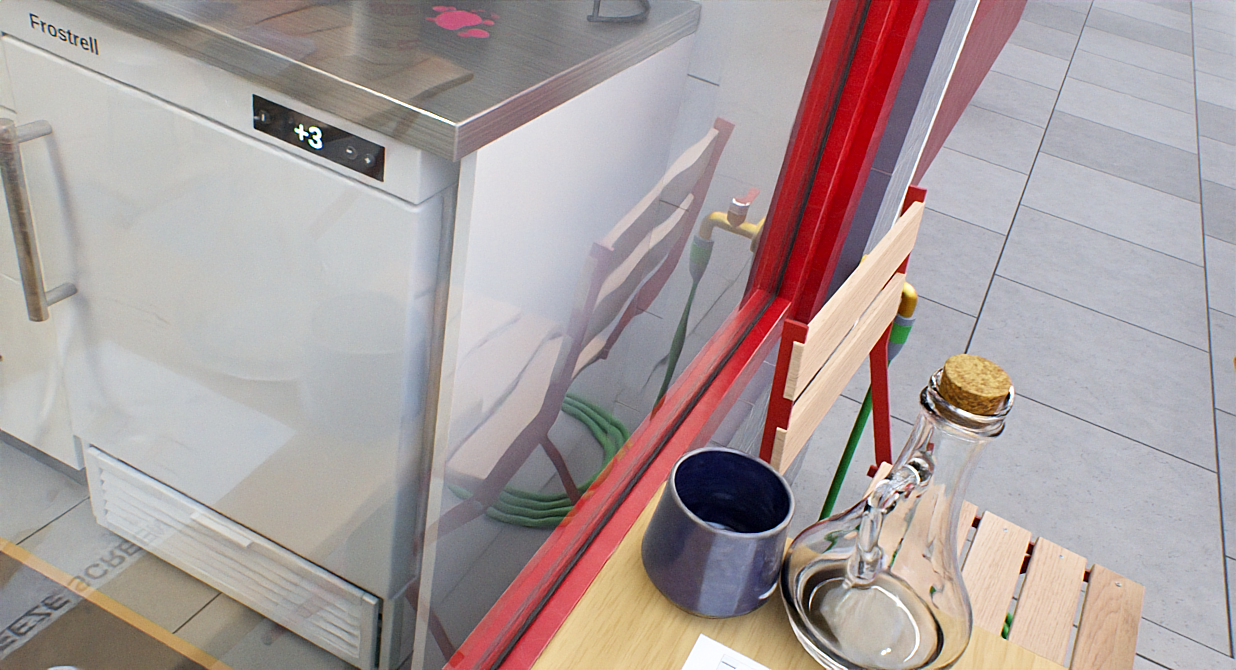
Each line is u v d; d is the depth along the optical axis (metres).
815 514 1.924
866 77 1.170
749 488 0.645
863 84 1.175
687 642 0.601
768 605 0.637
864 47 1.155
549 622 0.831
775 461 0.959
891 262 1.135
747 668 0.593
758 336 1.255
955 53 1.526
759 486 0.639
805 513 1.921
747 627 0.619
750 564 0.587
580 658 0.577
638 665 0.581
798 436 0.990
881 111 1.248
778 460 0.957
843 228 1.367
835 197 1.315
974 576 1.207
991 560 1.236
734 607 0.600
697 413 1.101
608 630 0.597
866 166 1.329
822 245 1.354
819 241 1.350
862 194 1.404
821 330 0.929
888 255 1.105
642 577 0.636
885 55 1.208
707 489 0.655
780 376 0.918
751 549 0.580
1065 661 1.742
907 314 1.457
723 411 1.175
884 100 1.233
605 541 0.917
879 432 1.365
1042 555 1.262
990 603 1.175
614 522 0.939
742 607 0.603
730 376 1.172
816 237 1.309
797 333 0.889
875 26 1.140
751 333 1.258
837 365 1.051
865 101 1.232
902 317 1.459
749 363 1.214
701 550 0.583
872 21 1.139
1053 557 1.263
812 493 1.973
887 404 1.340
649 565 0.616
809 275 1.382
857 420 1.576
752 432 1.331
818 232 1.307
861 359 1.166
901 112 1.331
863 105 1.230
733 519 0.667
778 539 0.590
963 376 0.522
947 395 0.525
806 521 1.903
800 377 0.914
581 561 0.892
